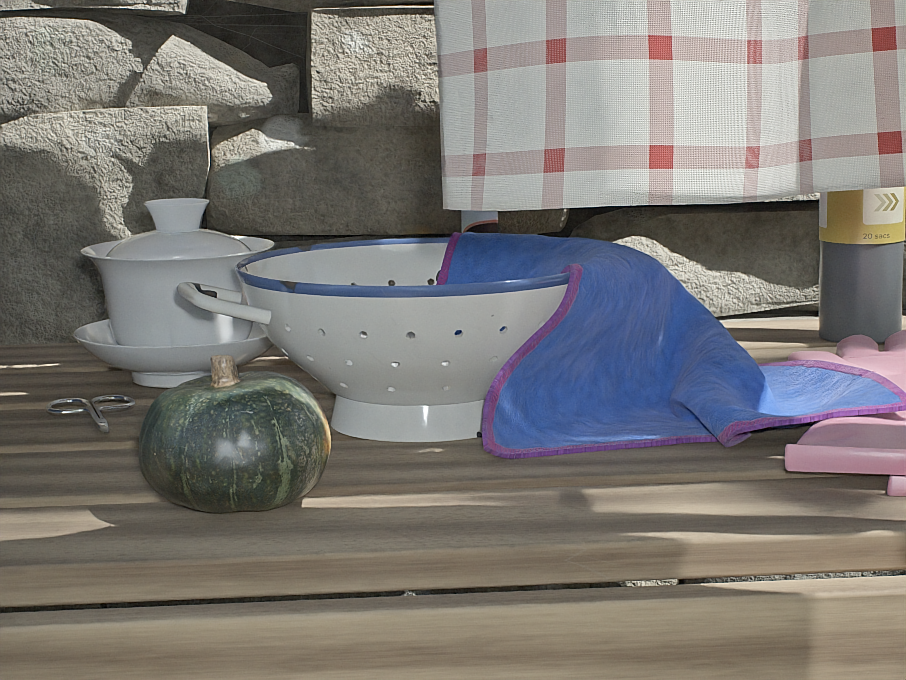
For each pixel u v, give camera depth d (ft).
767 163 1.655
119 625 2.016
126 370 3.043
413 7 3.929
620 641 2.060
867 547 2.127
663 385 2.793
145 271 2.959
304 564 2.083
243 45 4.005
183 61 3.911
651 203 1.582
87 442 2.673
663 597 2.064
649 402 2.764
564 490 2.343
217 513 2.267
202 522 2.227
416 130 3.946
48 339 3.970
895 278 3.329
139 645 2.021
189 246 2.998
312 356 2.581
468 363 2.538
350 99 3.905
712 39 1.583
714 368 2.671
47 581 2.065
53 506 2.317
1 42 3.852
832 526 2.154
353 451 2.581
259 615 2.031
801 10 1.683
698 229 4.087
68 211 3.939
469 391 2.608
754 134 1.627
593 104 1.587
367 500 2.314
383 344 2.503
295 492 2.231
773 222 4.103
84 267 3.958
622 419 2.696
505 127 1.658
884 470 2.307
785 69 1.667
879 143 1.708
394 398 2.608
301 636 2.032
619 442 2.567
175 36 3.952
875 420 2.476
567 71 1.599
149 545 2.133
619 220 4.099
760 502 2.266
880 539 2.127
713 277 4.085
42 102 3.899
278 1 3.961
